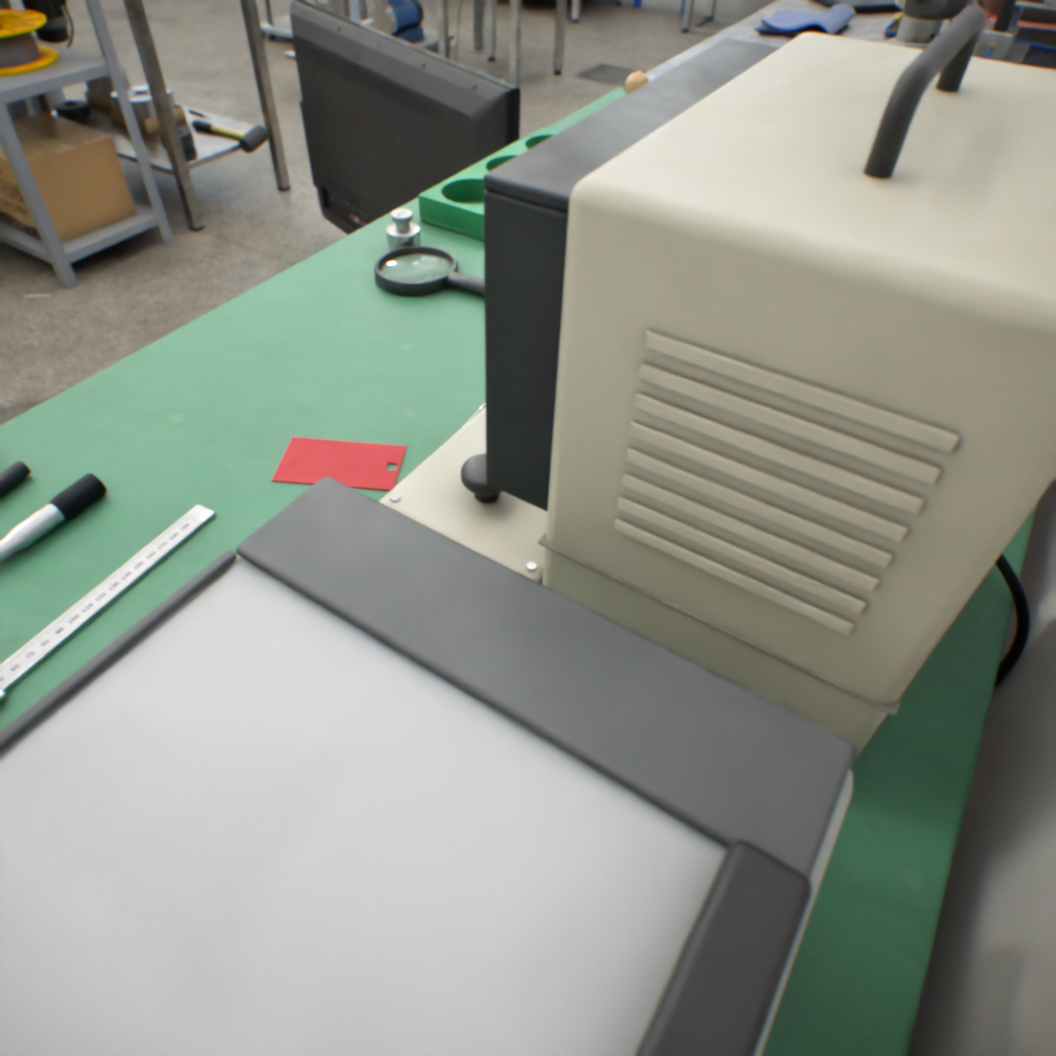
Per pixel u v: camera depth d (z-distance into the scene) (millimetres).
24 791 253
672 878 235
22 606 470
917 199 256
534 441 363
